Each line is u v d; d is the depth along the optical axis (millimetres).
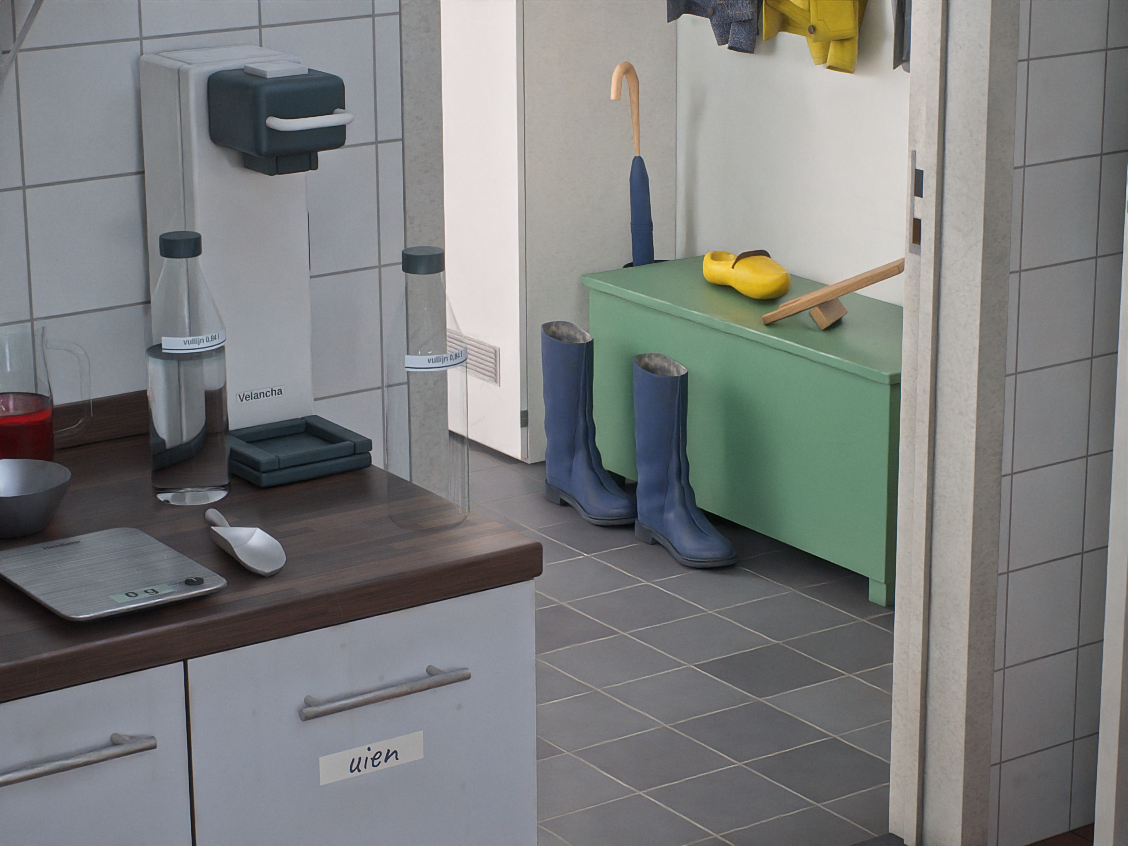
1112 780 4097
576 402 5832
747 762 4603
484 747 2904
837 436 5324
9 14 3049
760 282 5642
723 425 5617
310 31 3265
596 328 5932
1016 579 4145
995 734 4195
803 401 5392
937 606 4152
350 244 3361
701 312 5606
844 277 5829
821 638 5150
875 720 4772
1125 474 3972
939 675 4174
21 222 3113
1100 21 3982
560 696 4886
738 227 6098
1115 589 4027
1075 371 4115
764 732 4725
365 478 3077
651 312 5758
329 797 2807
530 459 6201
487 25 6012
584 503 5829
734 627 5208
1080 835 4324
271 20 3233
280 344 3146
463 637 2856
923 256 4031
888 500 5237
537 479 6093
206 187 3048
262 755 2750
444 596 2812
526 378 6148
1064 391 4112
